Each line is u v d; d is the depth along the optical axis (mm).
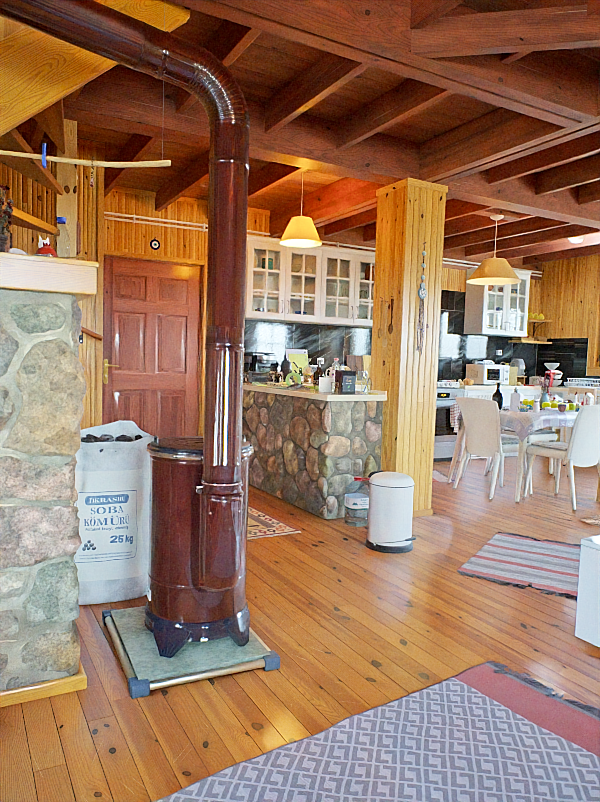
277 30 2435
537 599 3004
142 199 5874
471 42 2529
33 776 1639
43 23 1684
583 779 1688
